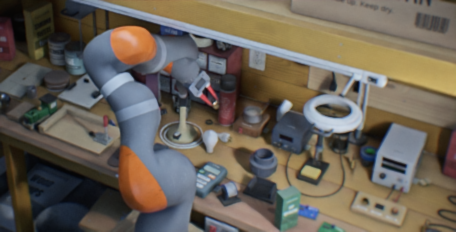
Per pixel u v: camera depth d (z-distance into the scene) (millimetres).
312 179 2573
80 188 3933
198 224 3453
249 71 3019
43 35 3371
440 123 2648
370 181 2591
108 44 2123
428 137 2700
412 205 2478
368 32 1932
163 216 2166
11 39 3359
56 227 3486
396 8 1871
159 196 2050
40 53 3394
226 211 2465
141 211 2081
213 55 2886
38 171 3918
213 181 2554
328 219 2423
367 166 2664
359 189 2554
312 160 2683
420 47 1856
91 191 3910
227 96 2824
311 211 2449
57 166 4084
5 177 3899
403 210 2433
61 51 3308
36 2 3530
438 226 2386
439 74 1813
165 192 2053
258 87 3027
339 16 1967
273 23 2012
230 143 2801
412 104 2675
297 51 2011
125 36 2113
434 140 2692
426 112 2658
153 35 2335
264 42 2057
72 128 2876
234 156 2729
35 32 3321
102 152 2752
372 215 2416
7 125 2928
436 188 2553
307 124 2762
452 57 1808
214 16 2111
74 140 2806
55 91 3145
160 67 2351
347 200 2504
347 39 1909
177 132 2810
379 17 1907
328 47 1951
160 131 2876
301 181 2596
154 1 2209
